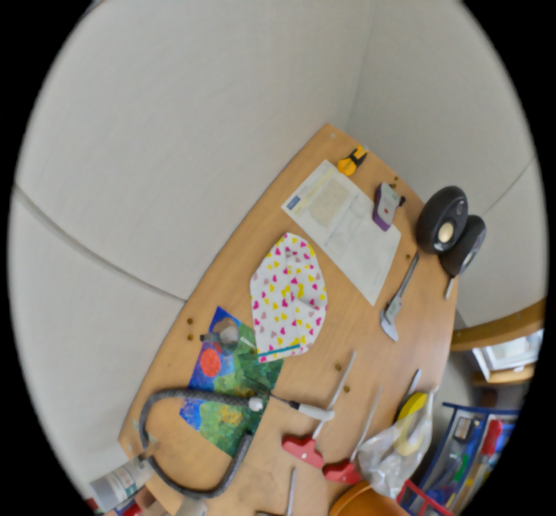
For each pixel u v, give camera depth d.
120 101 0.063
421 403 0.199
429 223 0.281
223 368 0.273
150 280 0.198
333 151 0.447
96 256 0.101
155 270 0.202
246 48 0.136
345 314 0.304
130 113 0.079
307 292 0.316
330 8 0.157
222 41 0.108
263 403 0.253
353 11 0.194
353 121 0.747
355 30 0.266
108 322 0.136
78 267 0.077
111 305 0.137
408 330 0.284
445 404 0.700
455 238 0.241
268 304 0.309
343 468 0.187
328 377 0.267
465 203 0.187
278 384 0.266
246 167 0.288
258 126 0.252
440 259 0.336
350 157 0.407
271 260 0.326
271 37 0.147
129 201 0.122
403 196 0.378
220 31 0.097
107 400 0.141
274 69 0.195
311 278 0.324
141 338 0.216
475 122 0.192
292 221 0.368
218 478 0.190
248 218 0.372
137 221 0.143
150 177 0.136
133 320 0.186
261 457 0.216
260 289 0.317
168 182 0.162
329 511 0.152
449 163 0.433
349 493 0.159
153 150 0.123
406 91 0.416
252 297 0.313
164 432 0.214
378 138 0.704
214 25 0.087
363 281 0.323
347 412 0.242
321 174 0.413
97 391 0.115
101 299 0.118
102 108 0.050
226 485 0.174
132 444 0.178
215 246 0.328
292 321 0.296
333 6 0.156
